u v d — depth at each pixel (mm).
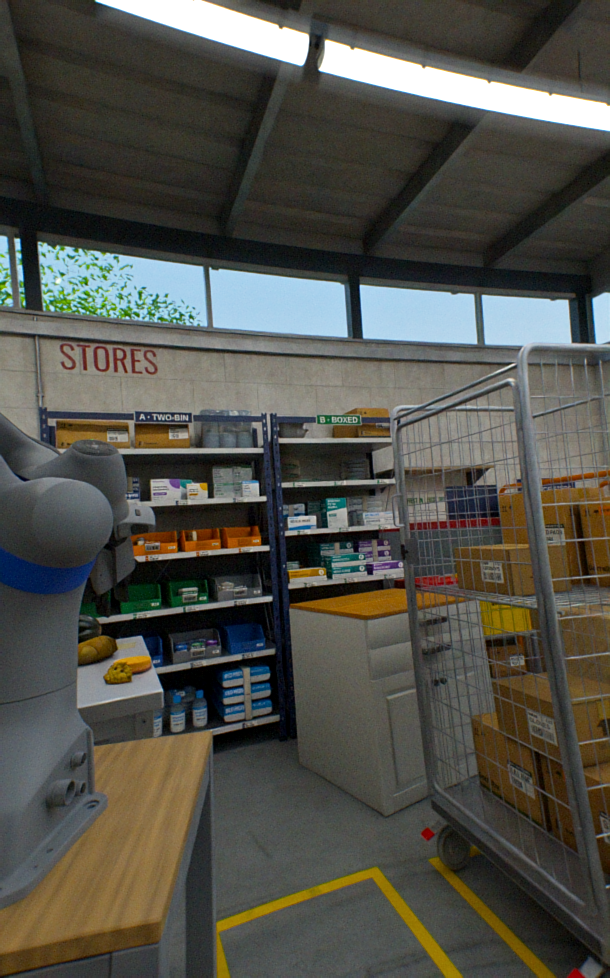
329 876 1919
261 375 3743
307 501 3761
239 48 2669
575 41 2790
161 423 3043
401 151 3333
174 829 586
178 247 3664
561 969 1554
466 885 1852
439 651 2478
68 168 3346
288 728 3224
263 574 3511
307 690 2689
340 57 2194
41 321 3298
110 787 696
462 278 4462
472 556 1841
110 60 2706
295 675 2778
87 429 2915
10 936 470
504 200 3920
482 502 2214
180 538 3162
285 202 3701
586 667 3652
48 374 3276
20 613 606
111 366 3403
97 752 811
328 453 3816
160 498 2968
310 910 1775
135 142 3134
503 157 3523
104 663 1353
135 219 3625
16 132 3065
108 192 3529
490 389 1577
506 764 1874
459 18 2595
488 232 4300
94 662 1376
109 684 1148
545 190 3929
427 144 3334
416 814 2254
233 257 3792
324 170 3428
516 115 3224
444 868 1932
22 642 609
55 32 2543
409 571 2021
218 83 2794
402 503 2046
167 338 3493
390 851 2031
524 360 1465
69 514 583
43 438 2785
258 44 2106
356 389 3994
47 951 458
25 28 2529
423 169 3456
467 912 1741
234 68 2722
